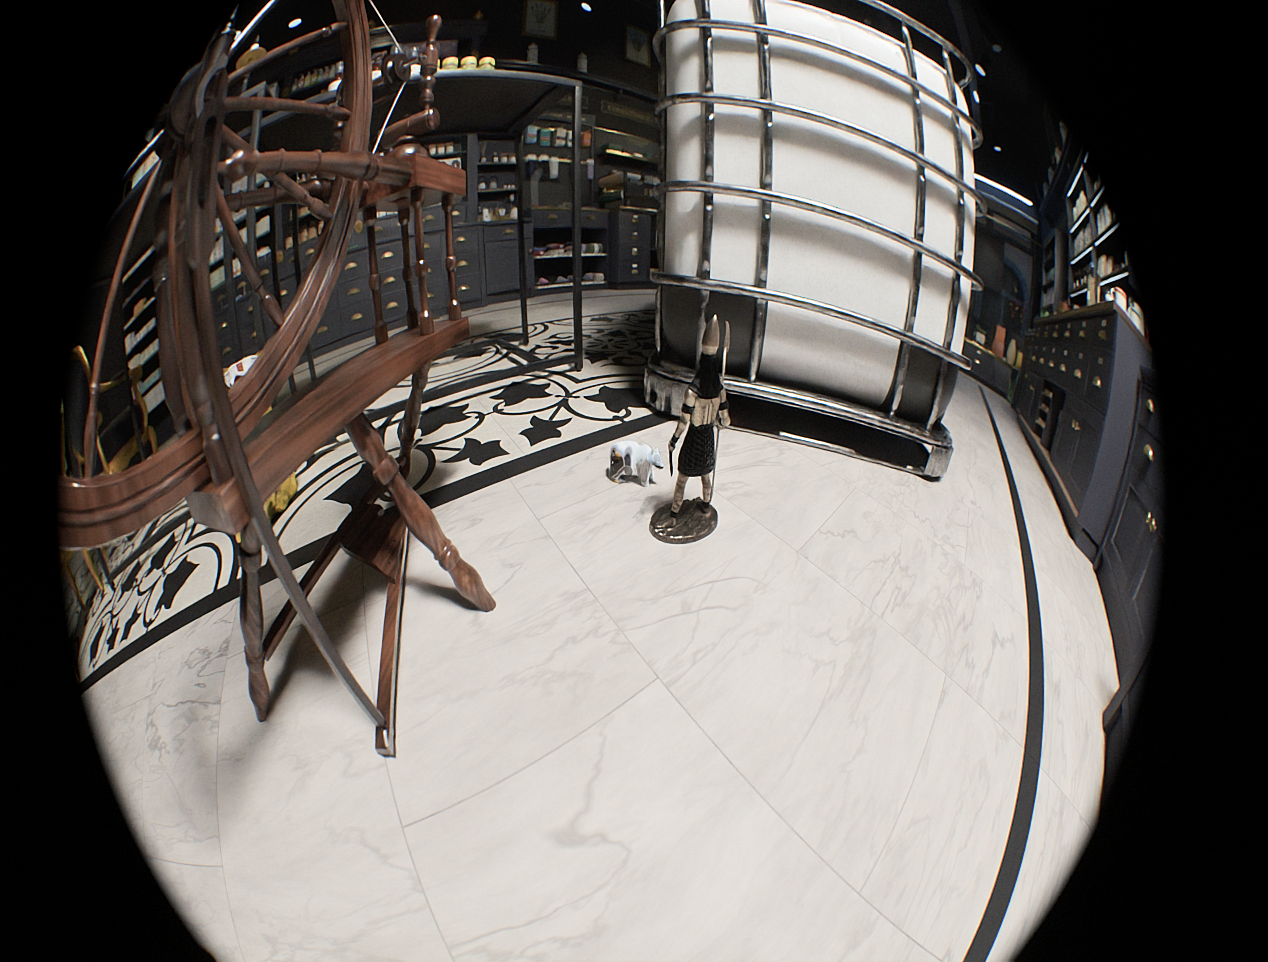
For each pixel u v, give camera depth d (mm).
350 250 2161
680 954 165
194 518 148
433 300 2888
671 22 450
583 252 3933
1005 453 1014
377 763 278
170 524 438
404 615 443
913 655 366
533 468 753
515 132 1151
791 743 314
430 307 2895
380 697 310
